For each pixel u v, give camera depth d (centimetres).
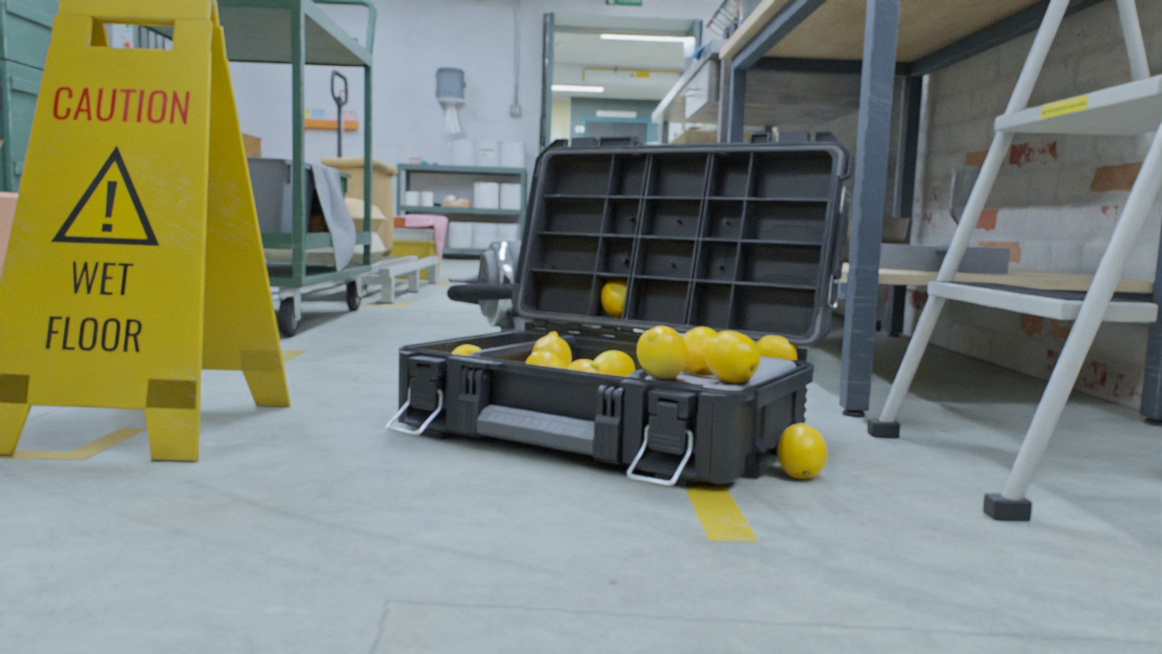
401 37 699.1
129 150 110.4
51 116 111.0
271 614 65.8
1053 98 193.2
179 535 81.2
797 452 104.7
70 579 70.8
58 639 60.9
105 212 109.1
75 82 111.7
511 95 706.5
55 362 106.5
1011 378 191.6
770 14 203.6
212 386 151.6
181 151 110.3
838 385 174.8
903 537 87.5
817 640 64.6
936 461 117.8
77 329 107.0
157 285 107.8
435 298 340.3
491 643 62.4
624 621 66.6
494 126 709.1
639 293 142.8
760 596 72.1
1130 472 115.8
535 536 84.1
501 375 115.8
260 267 128.3
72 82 111.7
